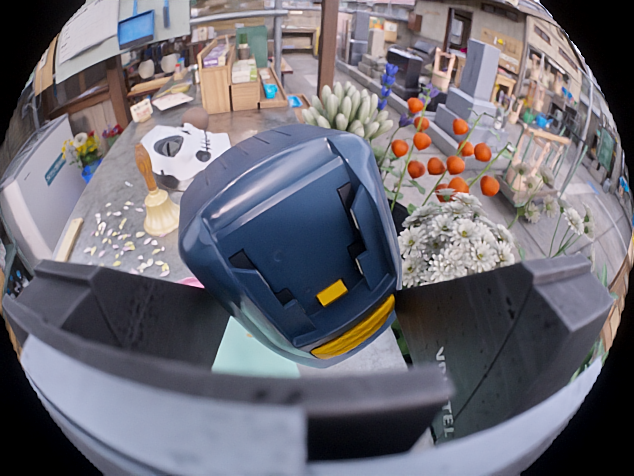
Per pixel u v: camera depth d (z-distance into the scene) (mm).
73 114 1473
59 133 1175
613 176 2583
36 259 1085
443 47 5232
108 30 978
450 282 73
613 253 1615
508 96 3506
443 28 4941
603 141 2439
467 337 60
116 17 936
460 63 4287
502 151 398
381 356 313
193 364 80
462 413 55
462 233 299
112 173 579
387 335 333
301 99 1652
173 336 70
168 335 67
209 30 3629
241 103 828
